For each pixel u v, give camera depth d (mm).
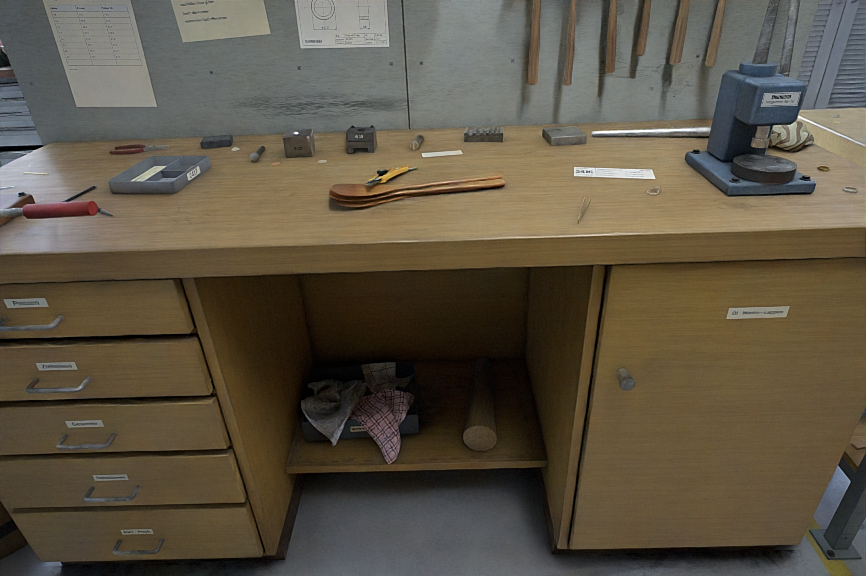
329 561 1369
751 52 1319
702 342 964
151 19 1283
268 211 972
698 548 1351
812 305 925
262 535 1262
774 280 900
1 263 871
